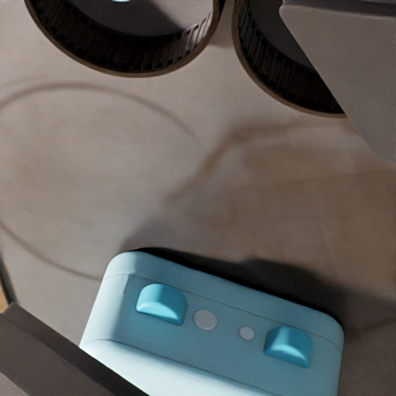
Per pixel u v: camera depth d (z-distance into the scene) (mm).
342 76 143
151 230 420
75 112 386
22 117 393
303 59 352
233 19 321
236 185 395
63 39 343
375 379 455
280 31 346
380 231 396
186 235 418
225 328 408
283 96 339
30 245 439
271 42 350
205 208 406
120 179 404
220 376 393
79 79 376
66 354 115
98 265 440
